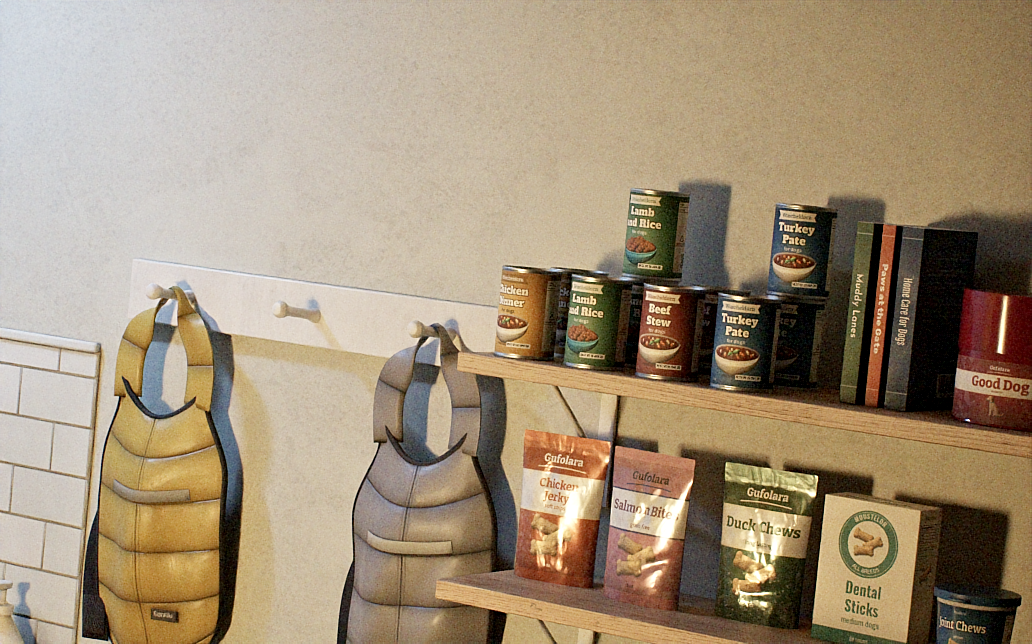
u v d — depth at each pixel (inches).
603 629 131.44
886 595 127.92
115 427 158.62
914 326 125.57
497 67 146.62
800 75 136.50
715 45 139.19
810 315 131.71
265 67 155.45
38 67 165.18
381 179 150.93
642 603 134.67
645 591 134.49
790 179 136.83
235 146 156.69
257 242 155.81
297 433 154.25
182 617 156.17
